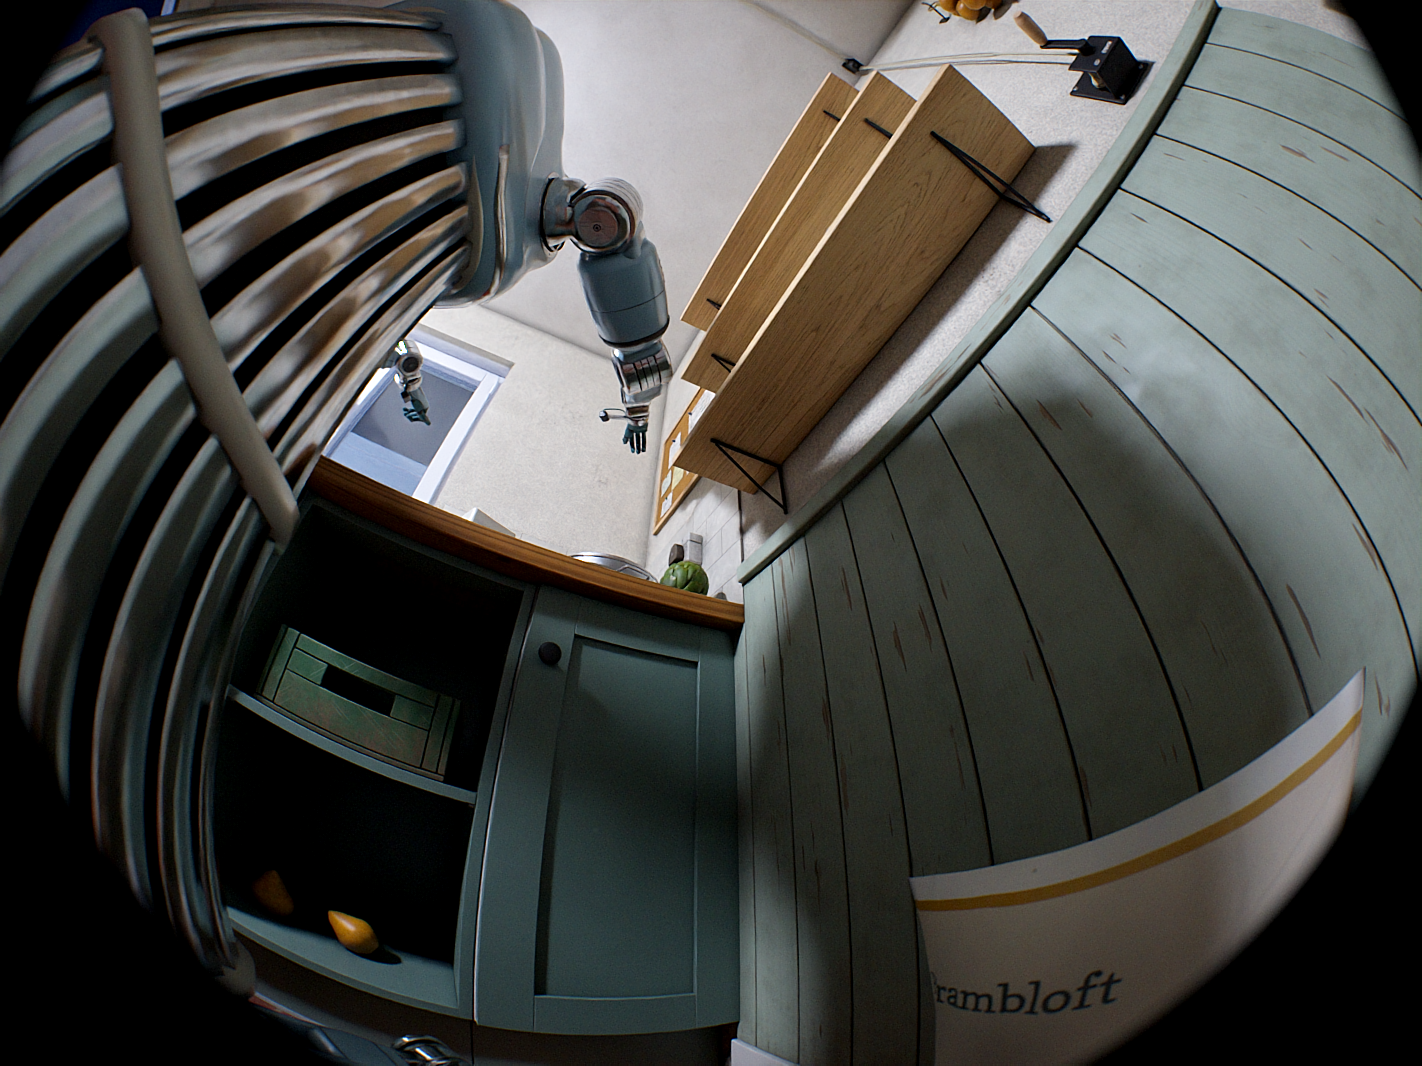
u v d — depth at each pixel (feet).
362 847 1.476
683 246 5.871
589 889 1.152
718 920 1.190
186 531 0.352
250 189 0.454
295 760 1.554
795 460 2.728
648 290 2.013
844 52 4.167
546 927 0.933
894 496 1.796
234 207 0.392
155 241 0.245
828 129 3.193
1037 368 1.325
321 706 1.222
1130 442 0.921
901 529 1.682
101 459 0.193
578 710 1.790
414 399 3.073
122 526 0.222
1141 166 0.987
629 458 5.731
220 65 0.248
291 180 0.504
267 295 0.516
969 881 0.426
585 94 4.521
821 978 0.725
